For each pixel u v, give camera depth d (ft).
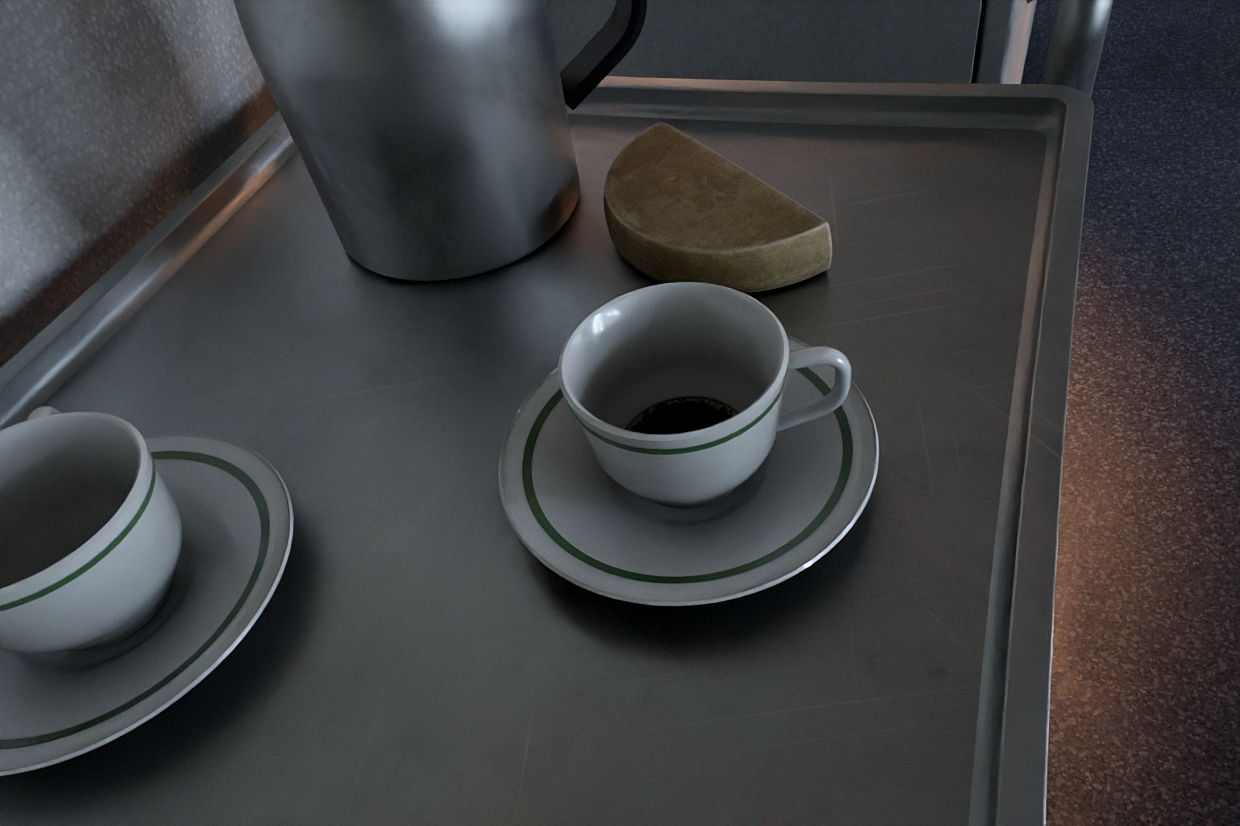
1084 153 1.605
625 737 1.086
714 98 1.934
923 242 1.595
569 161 1.735
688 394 1.347
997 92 1.763
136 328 1.732
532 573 1.253
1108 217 5.858
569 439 1.350
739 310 1.242
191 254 1.867
